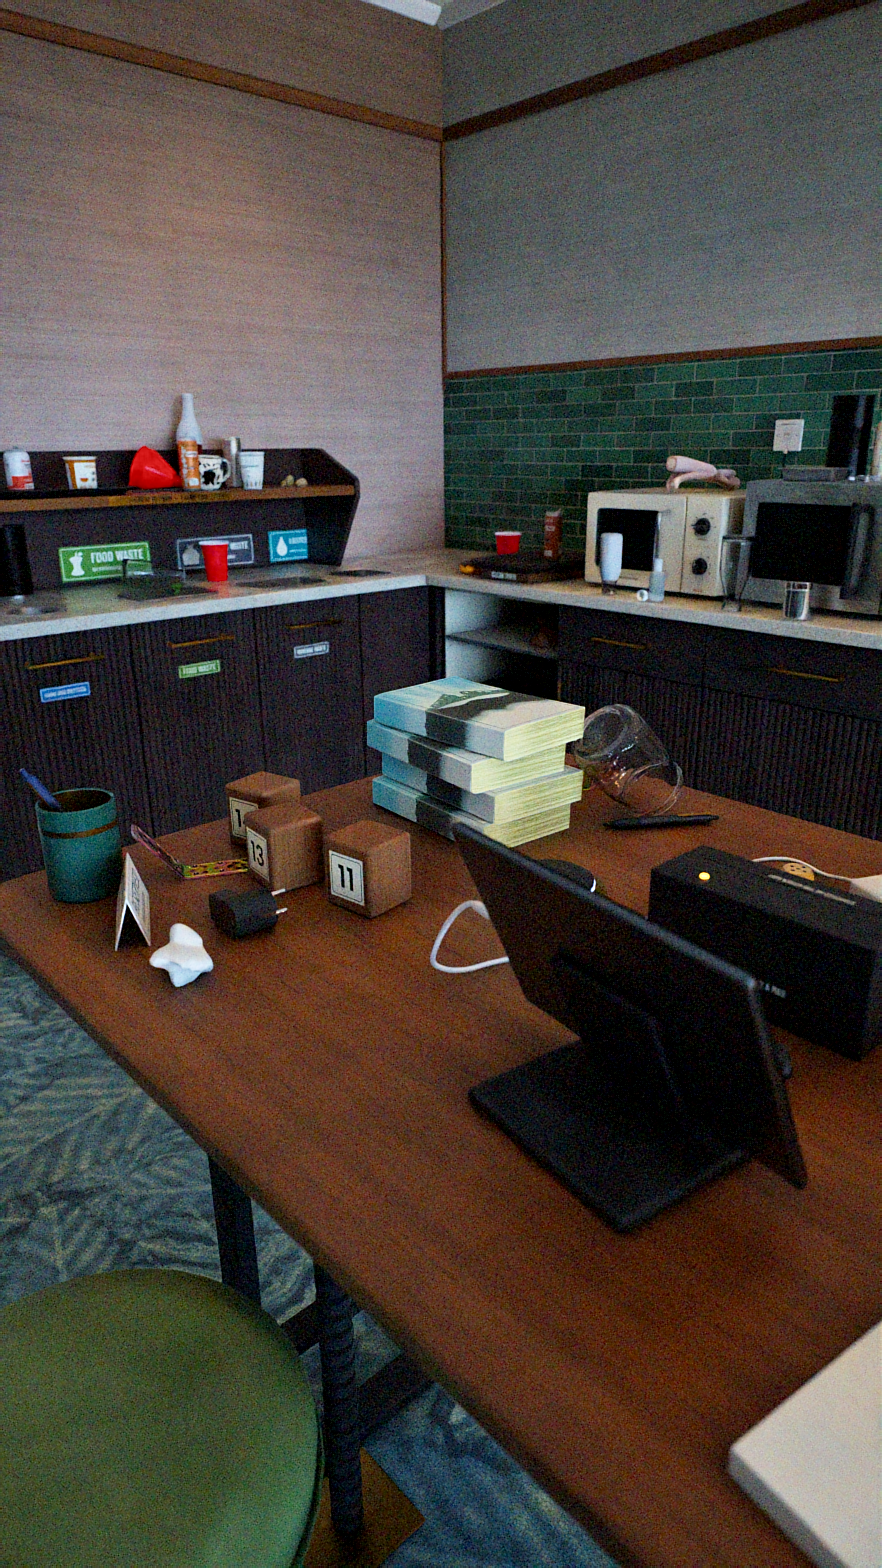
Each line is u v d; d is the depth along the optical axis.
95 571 3.063
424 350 3.737
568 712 1.066
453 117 3.494
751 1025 0.472
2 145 2.624
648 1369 0.467
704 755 2.653
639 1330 0.487
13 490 2.616
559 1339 0.483
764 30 2.627
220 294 3.137
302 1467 0.682
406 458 3.809
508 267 3.475
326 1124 0.637
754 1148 0.559
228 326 3.182
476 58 3.360
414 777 1.134
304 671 3.048
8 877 2.620
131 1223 1.748
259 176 3.125
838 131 2.571
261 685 2.954
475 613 3.416
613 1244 0.540
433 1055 0.708
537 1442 0.433
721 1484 0.415
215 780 2.931
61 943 0.872
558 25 3.099
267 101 3.082
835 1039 0.704
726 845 1.071
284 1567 0.643
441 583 3.200
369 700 3.257
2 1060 2.216
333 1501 1.234
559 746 1.080
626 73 2.946
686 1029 0.535
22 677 2.463
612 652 2.800
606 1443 0.433
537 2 3.134
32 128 2.662
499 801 1.030
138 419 3.060
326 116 3.228
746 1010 0.466
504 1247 0.538
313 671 3.072
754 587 2.519
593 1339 0.483
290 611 2.956
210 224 3.058
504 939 0.689
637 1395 0.454
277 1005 0.773
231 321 3.185
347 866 0.908
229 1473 0.659
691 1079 0.572
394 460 3.772
